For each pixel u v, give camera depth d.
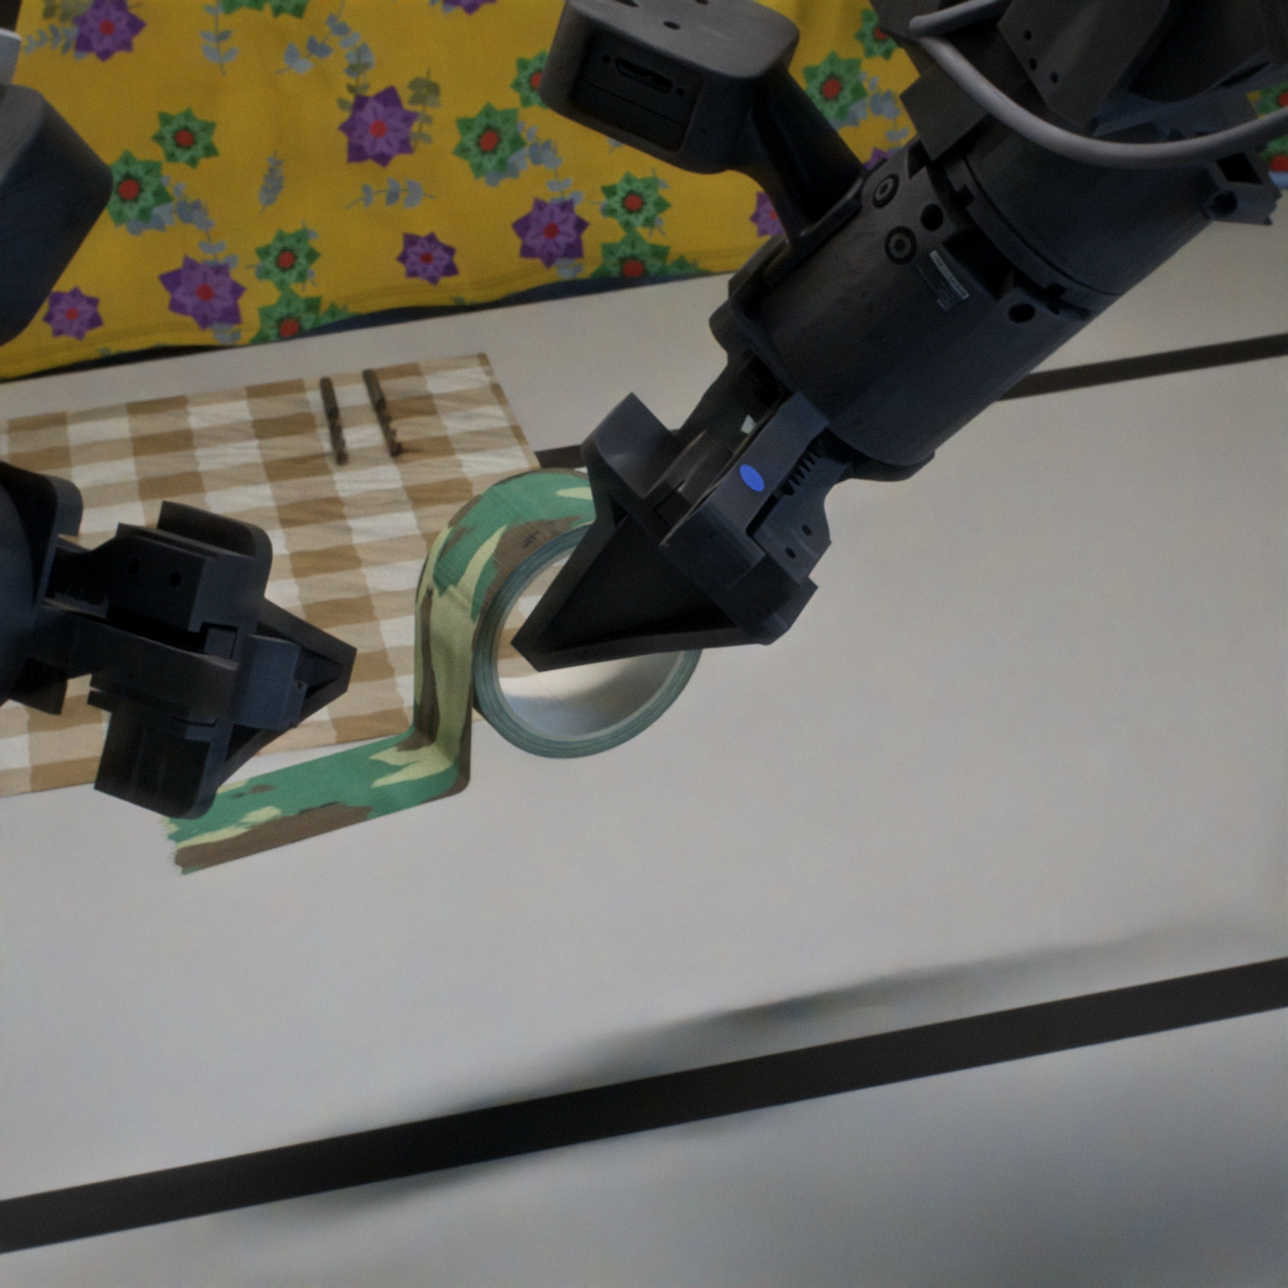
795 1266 0.791
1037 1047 0.869
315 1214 0.827
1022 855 0.964
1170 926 0.920
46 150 0.650
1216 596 1.115
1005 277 0.732
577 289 1.612
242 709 0.639
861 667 1.088
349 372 1.385
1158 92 0.665
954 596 1.133
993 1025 0.881
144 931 0.966
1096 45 0.666
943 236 0.725
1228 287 1.394
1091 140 0.640
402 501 1.249
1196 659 1.073
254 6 1.379
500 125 1.432
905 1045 0.875
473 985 0.922
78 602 0.751
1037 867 0.957
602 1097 0.864
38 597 0.668
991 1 0.701
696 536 0.709
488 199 1.439
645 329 1.406
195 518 0.678
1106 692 1.056
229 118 1.391
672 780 1.025
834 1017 0.891
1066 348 1.343
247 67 1.386
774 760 1.032
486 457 1.283
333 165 1.423
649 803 1.013
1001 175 0.715
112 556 0.671
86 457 1.319
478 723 1.073
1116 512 1.187
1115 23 0.659
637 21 0.739
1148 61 0.665
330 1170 0.844
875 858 0.970
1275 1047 0.860
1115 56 0.662
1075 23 0.670
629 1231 0.809
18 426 1.358
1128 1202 0.803
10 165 0.644
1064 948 0.914
